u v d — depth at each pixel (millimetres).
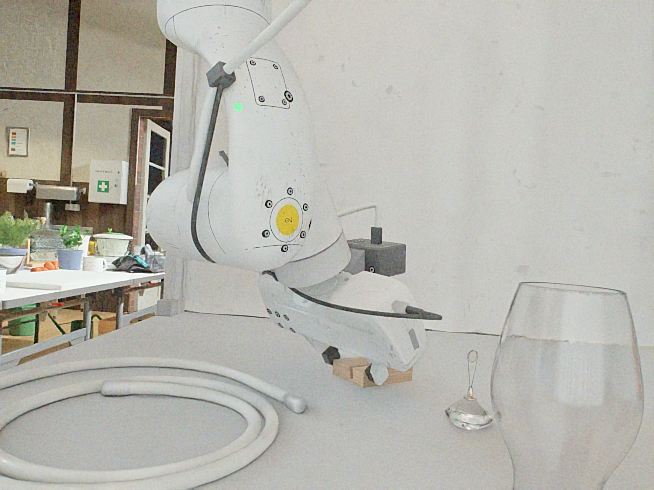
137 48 5320
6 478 262
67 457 311
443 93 867
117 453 321
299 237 335
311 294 470
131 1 5315
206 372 518
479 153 863
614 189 841
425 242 875
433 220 873
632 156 835
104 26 5341
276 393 434
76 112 5381
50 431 348
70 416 377
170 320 800
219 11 326
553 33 842
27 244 2422
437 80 869
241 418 395
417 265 874
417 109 865
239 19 330
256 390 468
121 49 5332
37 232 4790
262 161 305
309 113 341
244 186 302
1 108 5440
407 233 867
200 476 282
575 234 849
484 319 869
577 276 849
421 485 304
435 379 547
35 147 5421
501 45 857
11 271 1903
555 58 844
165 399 428
